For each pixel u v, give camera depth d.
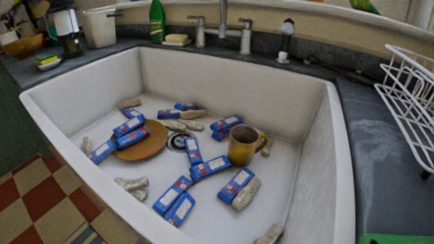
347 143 0.225
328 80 0.422
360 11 0.347
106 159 0.516
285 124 0.534
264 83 0.518
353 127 0.238
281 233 0.299
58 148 0.248
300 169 0.407
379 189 0.141
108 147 0.499
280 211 0.354
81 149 0.552
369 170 0.166
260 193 0.401
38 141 1.343
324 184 0.212
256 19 0.572
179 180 0.425
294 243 0.215
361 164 0.176
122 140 0.542
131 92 0.802
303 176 0.350
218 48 0.648
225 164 0.463
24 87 0.447
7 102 1.060
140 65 0.802
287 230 0.283
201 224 0.349
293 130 0.525
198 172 0.443
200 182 0.443
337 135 0.243
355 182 0.168
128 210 0.169
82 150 0.548
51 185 1.135
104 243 0.822
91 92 0.631
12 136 1.143
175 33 0.772
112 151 0.507
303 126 0.499
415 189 0.123
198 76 0.652
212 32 0.618
